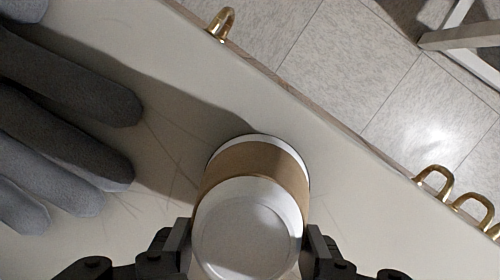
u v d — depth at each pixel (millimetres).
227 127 248
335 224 269
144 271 127
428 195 266
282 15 1074
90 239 268
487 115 1165
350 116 1157
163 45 233
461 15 956
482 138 1185
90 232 267
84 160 234
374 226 270
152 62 236
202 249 154
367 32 1091
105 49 233
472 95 1147
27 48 215
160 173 256
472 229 272
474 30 774
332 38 1093
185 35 232
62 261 272
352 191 262
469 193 641
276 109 245
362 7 1072
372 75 1124
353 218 268
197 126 247
